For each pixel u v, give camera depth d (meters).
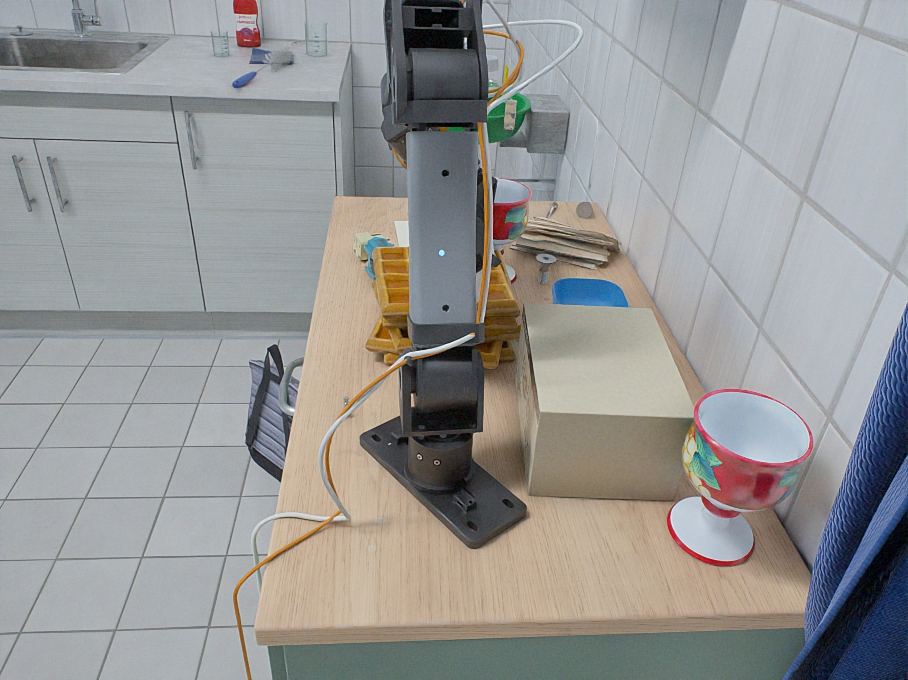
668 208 1.043
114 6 2.433
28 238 2.231
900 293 0.561
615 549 0.681
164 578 1.714
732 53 0.844
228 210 2.230
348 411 0.637
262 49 2.305
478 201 0.984
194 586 1.700
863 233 0.607
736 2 0.836
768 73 0.762
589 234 1.163
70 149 2.092
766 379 0.764
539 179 1.773
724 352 0.861
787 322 0.723
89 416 2.178
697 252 0.940
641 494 0.731
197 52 2.304
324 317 0.992
